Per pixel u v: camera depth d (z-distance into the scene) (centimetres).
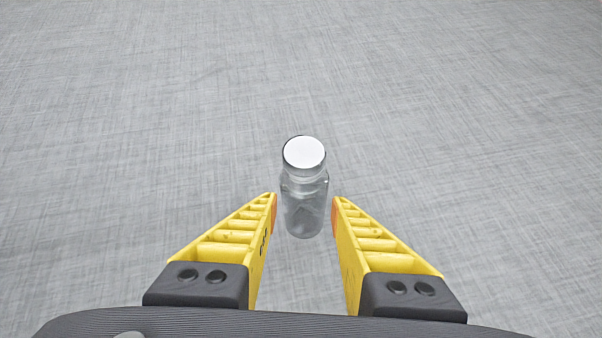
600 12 44.8
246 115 32.5
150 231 24.9
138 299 21.9
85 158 29.2
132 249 24.0
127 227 25.1
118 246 24.2
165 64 37.6
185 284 6.5
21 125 31.7
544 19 43.7
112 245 24.2
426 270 7.9
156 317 5.1
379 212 25.9
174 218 25.6
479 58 38.4
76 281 22.6
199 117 32.4
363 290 7.3
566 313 21.4
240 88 35.0
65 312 21.4
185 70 36.9
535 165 28.8
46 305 21.7
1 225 25.2
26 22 43.1
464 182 27.7
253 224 10.3
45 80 35.8
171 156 29.4
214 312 5.2
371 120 32.1
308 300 21.9
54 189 27.2
